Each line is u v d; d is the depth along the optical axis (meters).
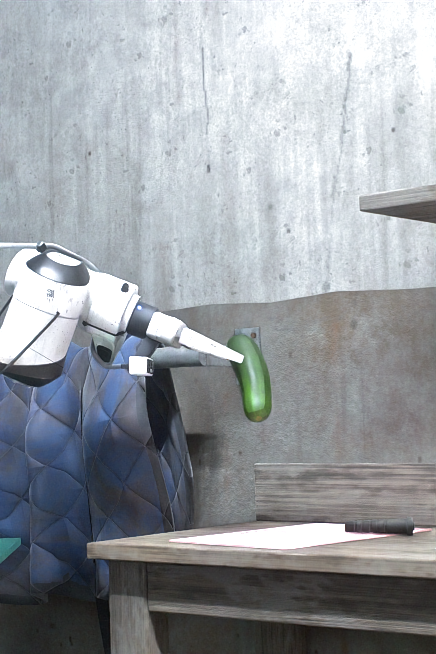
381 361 2.097
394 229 2.091
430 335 2.045
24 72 2.610
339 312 2.147
